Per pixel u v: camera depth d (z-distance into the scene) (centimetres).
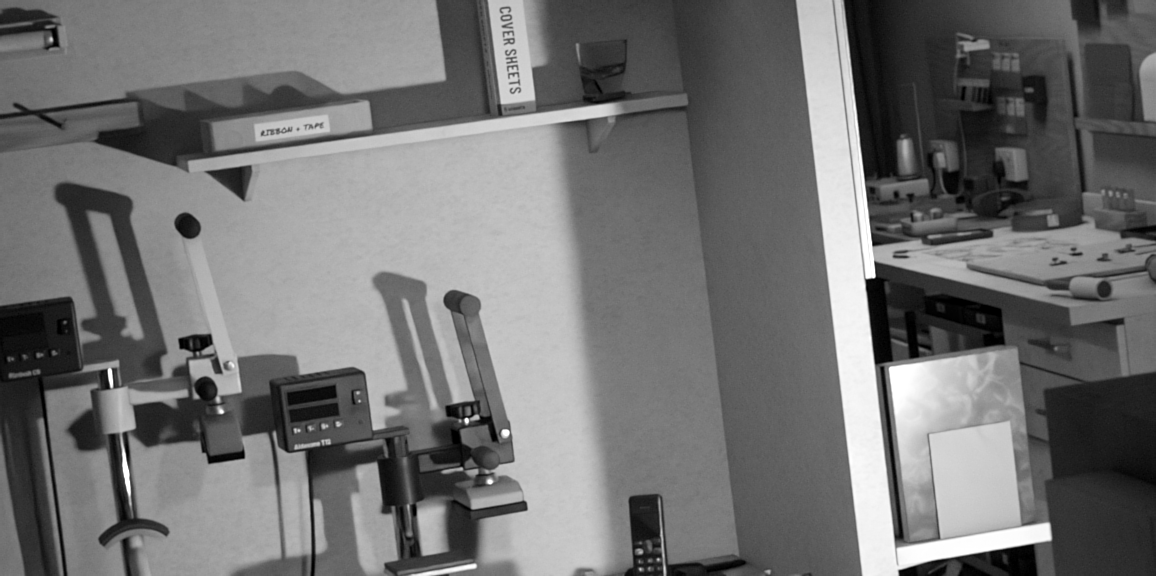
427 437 511.1
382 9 504.0
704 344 519.6
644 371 517.8
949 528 463.2
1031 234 848.0
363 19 503.5
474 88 508.2
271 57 500.9
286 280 504.2
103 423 481.6
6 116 493.0
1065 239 827.5
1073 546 307.8
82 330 498.1
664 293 517.5
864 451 455.2
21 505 498.3
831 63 449.6
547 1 509.6
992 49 927.2
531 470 515.1
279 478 506.5
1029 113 905.6
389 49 504.8
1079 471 322.9
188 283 501.0
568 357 514.9
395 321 508.5
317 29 502.1
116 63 495.9
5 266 494.8
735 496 520.4
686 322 518.6
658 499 473.0
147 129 497.7
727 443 520.5
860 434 454.9
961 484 463.0
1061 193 890.4
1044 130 896.1
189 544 504.3
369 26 503.8
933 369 461.2
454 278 509.9
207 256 501.3
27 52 489.0
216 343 481.8
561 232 513.0
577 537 517.6
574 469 516.6
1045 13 893.8
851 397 454.2
